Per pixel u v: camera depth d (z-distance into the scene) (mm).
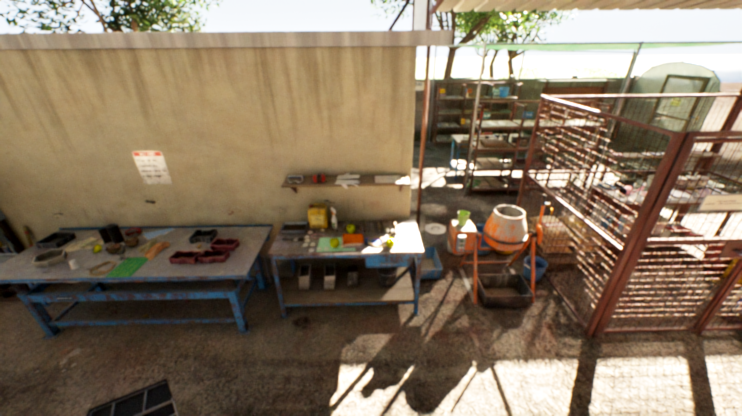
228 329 3217
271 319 3331
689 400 2535
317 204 3276
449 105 9154
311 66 2789
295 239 3141
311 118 3006
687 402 2521
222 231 3417
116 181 3274
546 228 4109
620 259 2660
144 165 3195
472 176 5850
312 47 2718
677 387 2633
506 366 2819
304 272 3511
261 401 2555
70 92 2851
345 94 2908
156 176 3254
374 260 3047
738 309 2995
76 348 3025
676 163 2237
